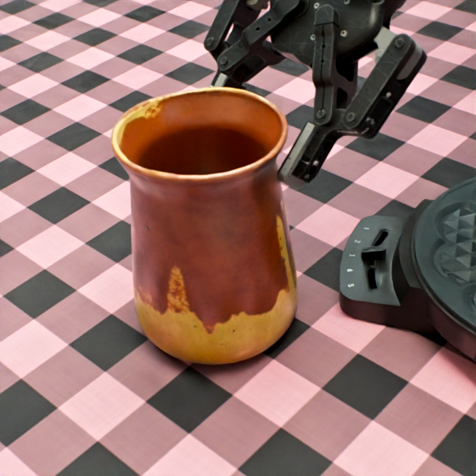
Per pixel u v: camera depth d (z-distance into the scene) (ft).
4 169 2.366
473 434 1.534
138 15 3.174
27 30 3.131
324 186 2.195
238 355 1.655
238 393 1.650
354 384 1.648
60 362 1.750
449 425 1.554
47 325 1.842
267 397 1.637
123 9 3.230
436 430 1.547
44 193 2.256
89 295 1.912
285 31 1.607
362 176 2.220
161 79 2.741
